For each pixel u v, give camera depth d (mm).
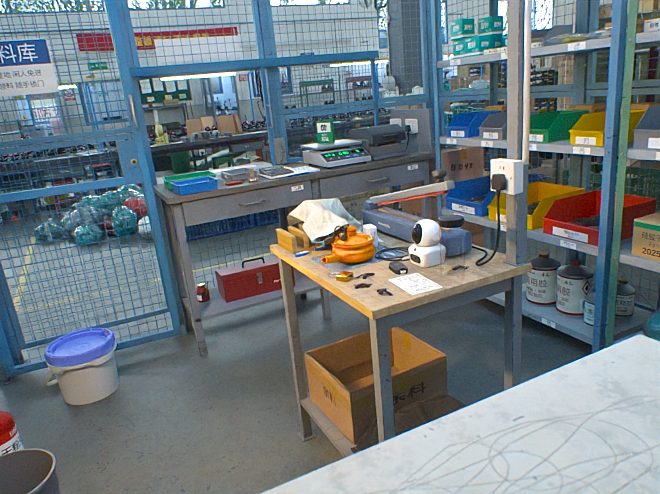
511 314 1502
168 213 2944
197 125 8191
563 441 493
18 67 2405
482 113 3094
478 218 2902
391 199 1816
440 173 1548
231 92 16812
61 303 3828
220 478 1907
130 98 2557
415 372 1791
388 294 1331
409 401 1808
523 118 1328
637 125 2009
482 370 2431
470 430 521
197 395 2458
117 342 2887
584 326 2492
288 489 468
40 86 2456
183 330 3172
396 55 6939
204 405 2372
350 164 3046
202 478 1916
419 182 3499
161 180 3158
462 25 2813
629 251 2180
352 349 2055
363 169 2978
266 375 2573
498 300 2899
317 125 3149
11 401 2567
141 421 2299
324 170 2920
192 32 12262
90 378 2447
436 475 467
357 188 3005
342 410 1755
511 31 1286
